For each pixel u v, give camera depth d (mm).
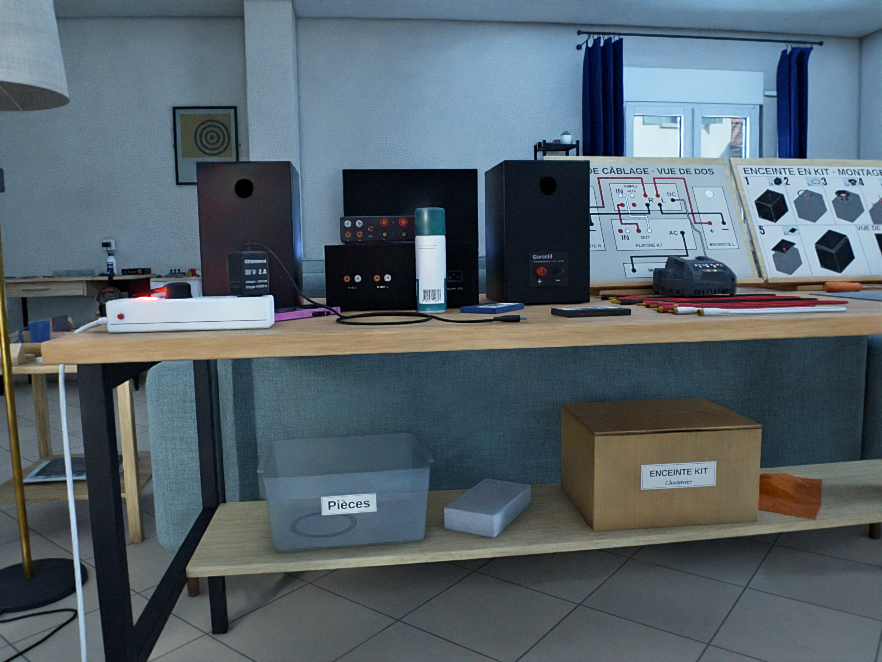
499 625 1547
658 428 1323
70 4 4280
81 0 4223
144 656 951
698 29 5071
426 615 1597
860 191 1600
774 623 1513
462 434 1678
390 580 1775
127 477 1994
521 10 4662
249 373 1598
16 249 4636
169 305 887
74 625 1555
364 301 1156
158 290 936
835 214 1566
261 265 919
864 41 5203
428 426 1665
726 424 1339
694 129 5138
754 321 915
